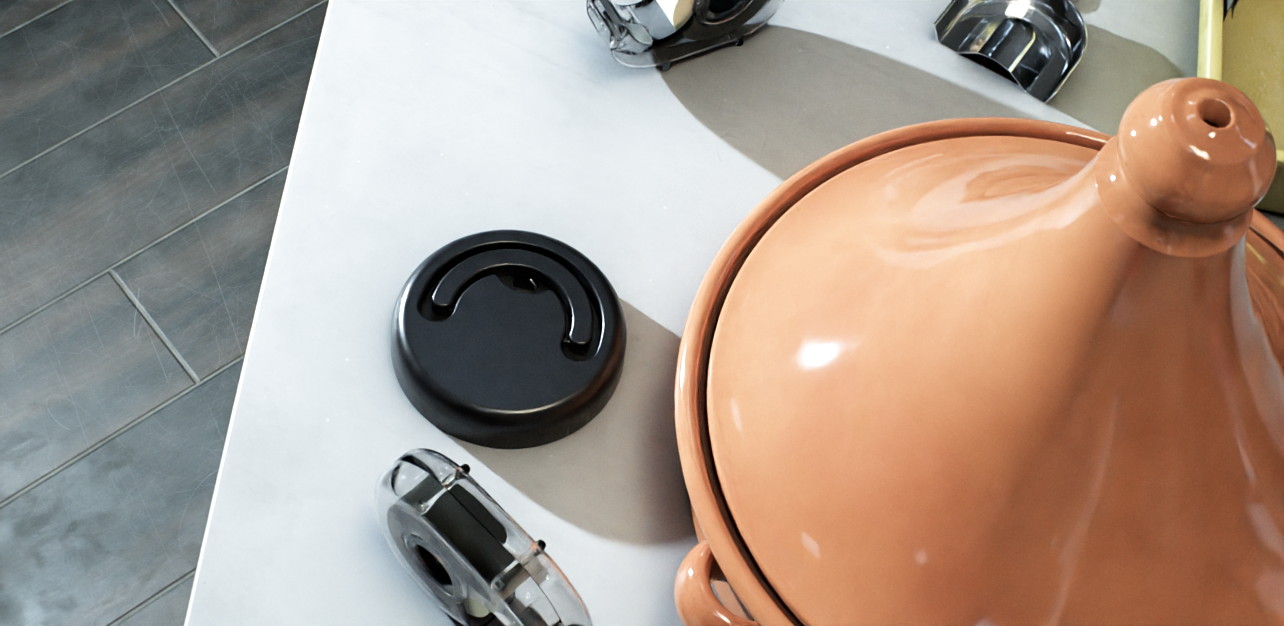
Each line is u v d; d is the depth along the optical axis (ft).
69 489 5.472
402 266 2.842
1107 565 2.292
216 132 6.165
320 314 2.786
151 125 6.156
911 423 2.340
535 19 3.109
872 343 2.411
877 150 2.766
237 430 2.677
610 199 2.939
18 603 5.279
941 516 2.322
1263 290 2.580
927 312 2.354
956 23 3.185
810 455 2.418
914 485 2.336
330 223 2.869
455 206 2.906
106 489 5.484
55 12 6.359
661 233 2.915
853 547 2.368
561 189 2.940
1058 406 2.230
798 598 2.376
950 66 3.140
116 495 5.477
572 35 3.099
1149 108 2.041
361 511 2.632
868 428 2.378
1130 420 2.218
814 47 3.133
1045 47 3.162
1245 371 2.270
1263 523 2.363
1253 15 3.252
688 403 2.509
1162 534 2.289
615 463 2.707
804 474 2.415
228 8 6.433
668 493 2.690
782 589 2.384
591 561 2.626
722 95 3.063
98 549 5.386
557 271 2.777
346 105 2.985
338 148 2.941
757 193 2.971
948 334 2.316
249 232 5.980
